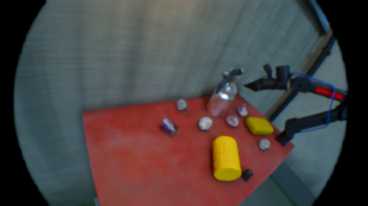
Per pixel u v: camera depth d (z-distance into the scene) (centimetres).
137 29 41.4
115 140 45.3
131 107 58.8
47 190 67.7
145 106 61.9
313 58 135.5
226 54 69.7
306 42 113.9
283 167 170.8
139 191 36.3
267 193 163.0
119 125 50.2
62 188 73.9
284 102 158.6
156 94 63.5
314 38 119.1
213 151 51.2
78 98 45.7
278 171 176.3
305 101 147.0
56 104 42.7
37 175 56.6
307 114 146.3
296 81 59.9
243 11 56.6
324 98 131.1
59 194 76.3
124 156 42.3
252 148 63.1
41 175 58.2
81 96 45.9
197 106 74.3
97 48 39.0
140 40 44.1
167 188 39.2
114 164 39.5
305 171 149.3
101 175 36.0
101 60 41.9
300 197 152.1
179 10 43.8
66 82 40.3
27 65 31.1
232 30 60.9
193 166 47.3
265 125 72.1
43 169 56.7
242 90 106.9
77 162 66.1
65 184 72.8
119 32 39.3
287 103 156.7
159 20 42.9
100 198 31.8
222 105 67.7
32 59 31.1
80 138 57.4
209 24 53.0
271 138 73.8
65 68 37.6
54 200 78.0
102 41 38.5
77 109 48.1
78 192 85.8
